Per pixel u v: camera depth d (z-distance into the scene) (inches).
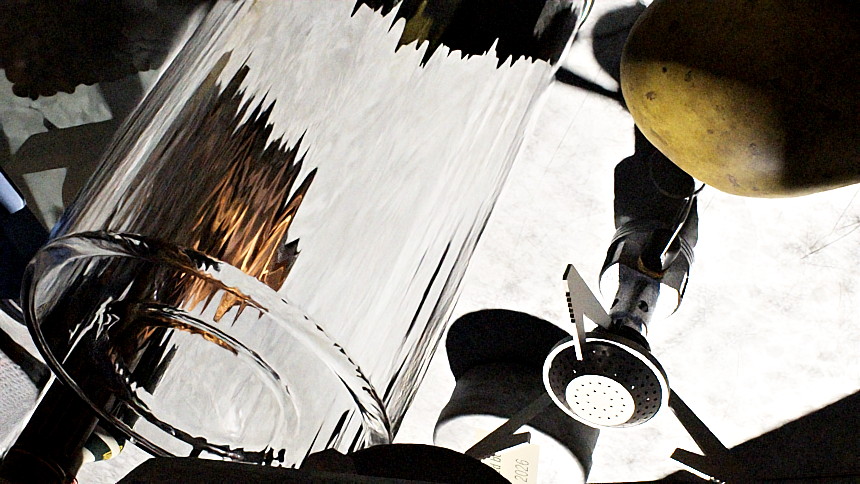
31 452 20.41
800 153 13.74
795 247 18.71
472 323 22.88
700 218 18.99
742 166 14.13
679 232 19.07
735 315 20.28
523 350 22.94
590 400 17.46
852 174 13.97
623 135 18.34
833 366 20.32
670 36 14.26
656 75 14.42
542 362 23.00
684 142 14.53
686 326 20.90
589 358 17.46
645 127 15.09
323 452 2.06
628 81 14.97
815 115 13.50
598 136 18.53
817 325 19.75
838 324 19.56
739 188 14.60
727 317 20.38
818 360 20.34
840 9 13.58
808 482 82.35
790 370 20.77
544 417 22.44
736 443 22.75
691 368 21.65
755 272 19.40
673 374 21.94
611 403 17.35
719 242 19.21
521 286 21.65
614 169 18.90
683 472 24.00
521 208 20.24
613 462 24.57
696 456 17.17
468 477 4.37
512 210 20.34
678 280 18.81
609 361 17.36
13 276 15.49
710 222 18.98
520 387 22.80
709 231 19.12
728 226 18.90
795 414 21.56
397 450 4.37
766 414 21.84
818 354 20.24
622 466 24.56
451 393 24.76
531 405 18.57
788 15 13.59
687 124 14.29
